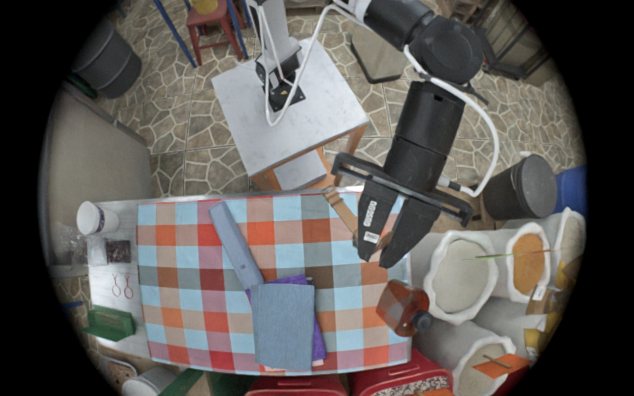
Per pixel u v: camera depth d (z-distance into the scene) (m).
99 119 0.965
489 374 0.592
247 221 0.589
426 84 0.195
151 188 1.441
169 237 0.580
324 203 0.598
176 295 0.556
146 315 0.543
